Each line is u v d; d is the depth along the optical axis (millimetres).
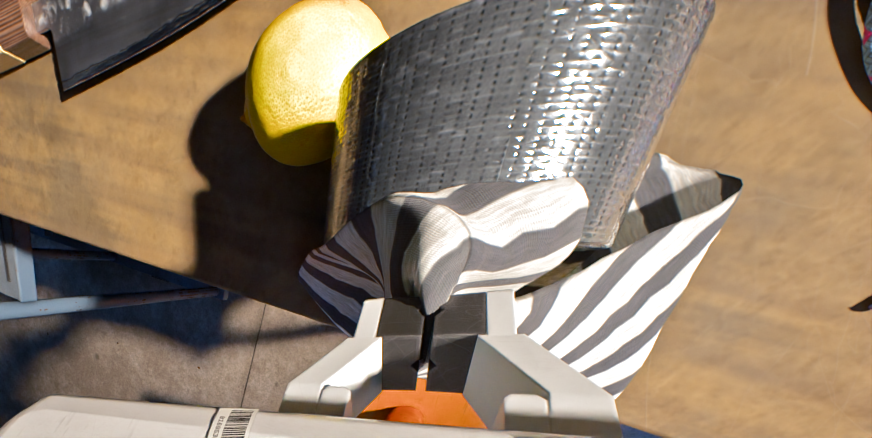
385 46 92
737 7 111
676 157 127
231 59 183
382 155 100
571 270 125
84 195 262
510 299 72
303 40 129
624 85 78
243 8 172
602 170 86
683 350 145
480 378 73
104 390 1738
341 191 117
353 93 105
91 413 80
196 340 1345
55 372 1882
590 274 115
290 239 203
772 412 140
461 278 90
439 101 87
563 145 83
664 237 114
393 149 97
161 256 250
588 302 119
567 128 81
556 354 130
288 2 163
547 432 52
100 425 76
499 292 74
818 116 111
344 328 200
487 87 82
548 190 80
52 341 1788
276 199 199
